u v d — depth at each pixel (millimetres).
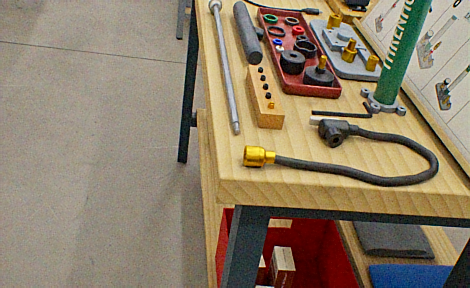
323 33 822
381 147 601
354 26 926
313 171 537
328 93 672
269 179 512
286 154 554
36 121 1996
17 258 1457
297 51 763
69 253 1501
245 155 526
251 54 703
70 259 1484
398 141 611
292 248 1287
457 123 621
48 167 1791
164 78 2463
